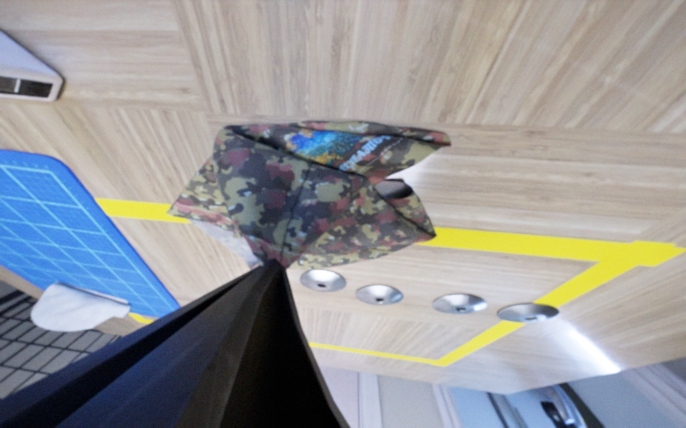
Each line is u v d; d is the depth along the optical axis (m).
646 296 0.186
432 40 0.090
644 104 0.096
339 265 0.194
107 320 0.478
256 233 0.090
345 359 0.448
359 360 0.440
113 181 0.172
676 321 0.205
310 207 0.114
